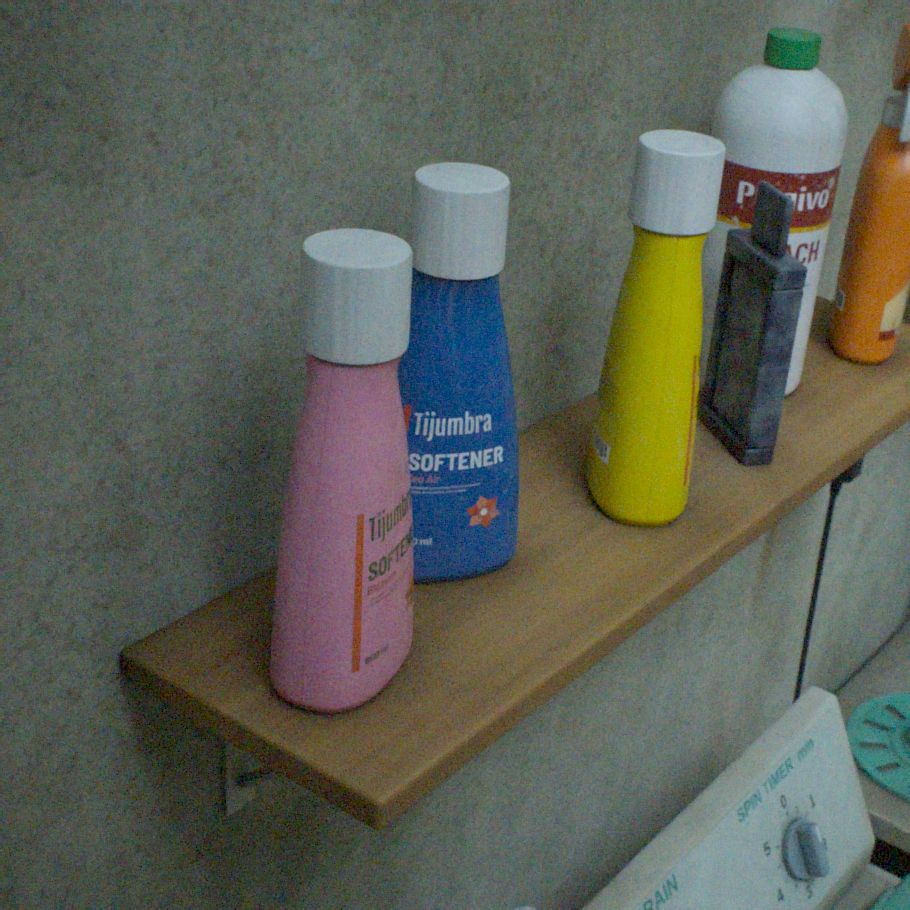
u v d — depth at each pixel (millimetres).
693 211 818
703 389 1009
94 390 680
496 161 867
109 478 707
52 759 741
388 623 714
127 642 756
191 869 866
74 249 644
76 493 693
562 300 978
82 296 656
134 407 704
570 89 902
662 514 884
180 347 715
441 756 696
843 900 1384
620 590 828
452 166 756
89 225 646
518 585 825
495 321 769
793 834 1288
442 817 1092
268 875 933
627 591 827
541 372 988
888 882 1409
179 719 810
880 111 1290
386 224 807
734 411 978
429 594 811
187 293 706
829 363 1117
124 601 744
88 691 745
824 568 1589
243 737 709
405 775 681
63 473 683
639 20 937
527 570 839
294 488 678
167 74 651
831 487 1374
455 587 819
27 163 609
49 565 695
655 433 861
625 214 1005
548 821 1244
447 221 730
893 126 1060
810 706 1360
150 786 810
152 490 733
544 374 992
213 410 748
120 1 619
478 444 788
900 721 1689
